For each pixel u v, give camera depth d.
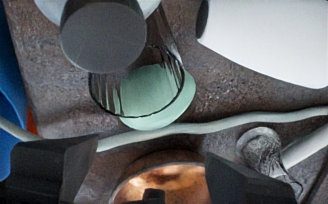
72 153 0.204
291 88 0.441
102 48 0.145
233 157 0.513
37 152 0.187
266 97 0.443
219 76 0.407
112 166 0.480
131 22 0.139
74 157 0.209
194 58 0.385
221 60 0.393
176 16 0.347
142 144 0.460
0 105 1.053
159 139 0.460
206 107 0.436
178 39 0.365
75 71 0.369
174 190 0.530
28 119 1.414
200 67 0.394
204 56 0.385
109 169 0.483
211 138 0.476
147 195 0.173
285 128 0.491
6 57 0.748
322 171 0.590
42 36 0.335
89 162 0.246
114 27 0.139
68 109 0.401
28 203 0.185
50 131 0.419
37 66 0.356
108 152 0.460
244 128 0.475
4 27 0.786
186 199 0.531
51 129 0.416
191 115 0.441
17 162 0.189
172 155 0.436
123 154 0.467
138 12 0.139
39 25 0.326
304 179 0.595
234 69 0.404
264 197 0.194
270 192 0.196
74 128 0.422
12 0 0.307
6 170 0.868
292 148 0.501
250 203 0.187
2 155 0.914
